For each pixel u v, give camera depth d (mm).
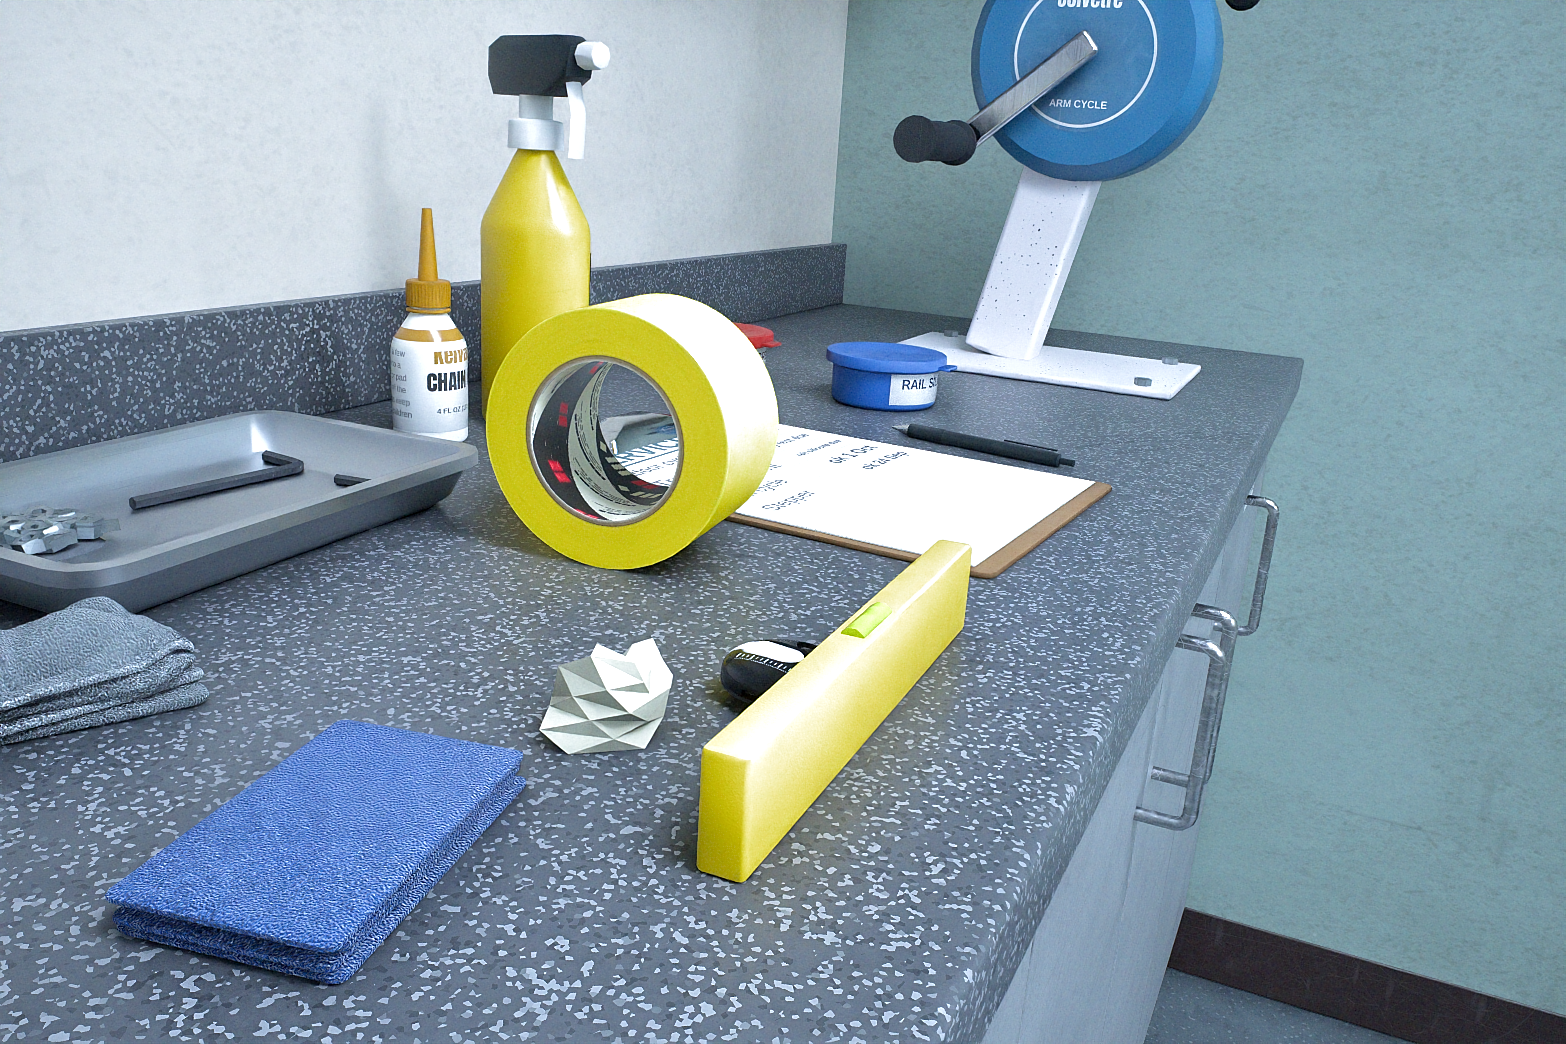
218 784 386
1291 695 1570
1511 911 1514
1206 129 1455
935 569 505
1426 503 1448
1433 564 1461
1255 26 1407
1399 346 1421
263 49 807
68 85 693
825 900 347
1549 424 1374
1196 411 1091
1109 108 1145
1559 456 1377
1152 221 1507
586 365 609
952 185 1603
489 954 315
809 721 379
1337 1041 1597
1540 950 1510
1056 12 1145
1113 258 1537
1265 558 1155
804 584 597
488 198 1038
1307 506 1507
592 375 636
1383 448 1454
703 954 321
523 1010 296
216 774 392
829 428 933
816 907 344
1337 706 1548
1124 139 1146
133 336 729
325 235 885
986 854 375
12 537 550
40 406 684
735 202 1428
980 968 327
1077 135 1163
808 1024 297
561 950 318
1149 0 1108
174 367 759
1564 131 1302
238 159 806
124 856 346
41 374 681
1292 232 1442
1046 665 519
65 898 325
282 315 828
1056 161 1177
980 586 610
